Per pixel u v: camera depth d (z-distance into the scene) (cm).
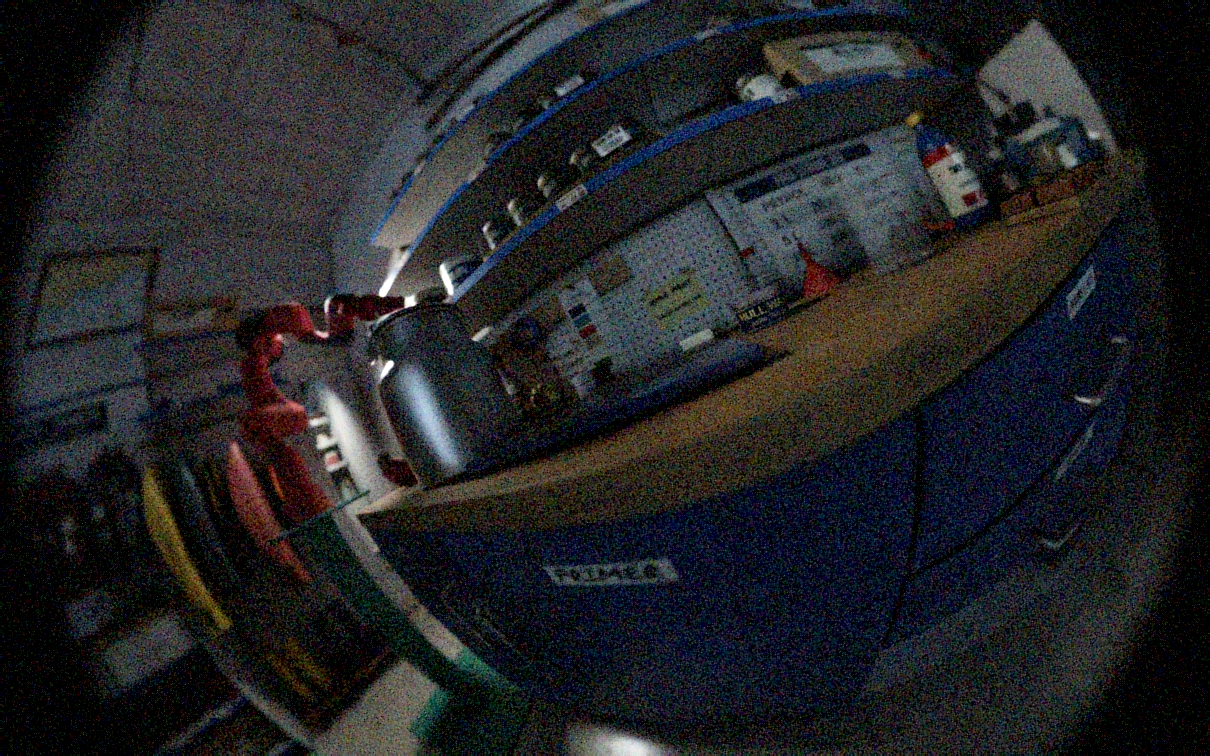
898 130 28.8
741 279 61.4
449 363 34.6
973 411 6.1
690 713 20.7
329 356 131.4
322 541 38.5
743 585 13.1
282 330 45.6
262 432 33.4
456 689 39.5
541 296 81.1
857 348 10.1
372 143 97.8
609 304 74.5
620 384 35.9
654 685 19.9
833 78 20.6
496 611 25.7
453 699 41.4
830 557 10.8
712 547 13.3
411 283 75.6
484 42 56.3
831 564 10.8
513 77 41.0
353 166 103.7
